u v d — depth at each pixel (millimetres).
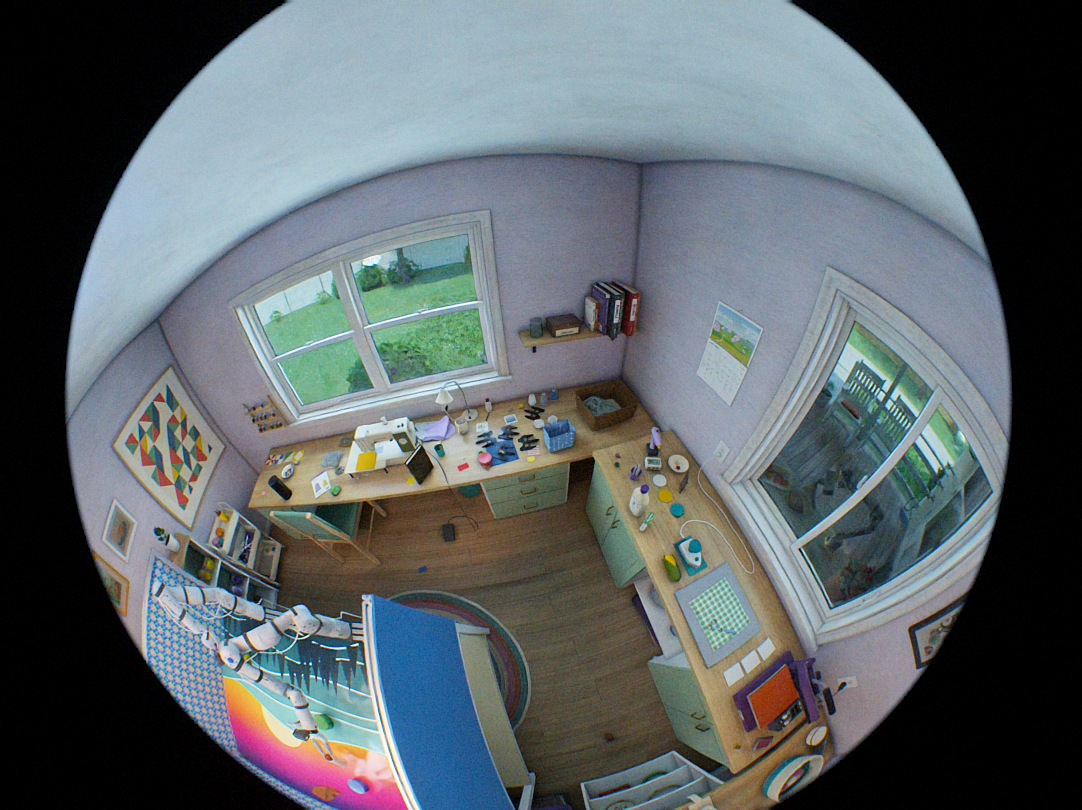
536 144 863
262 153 188
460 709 482
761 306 820
